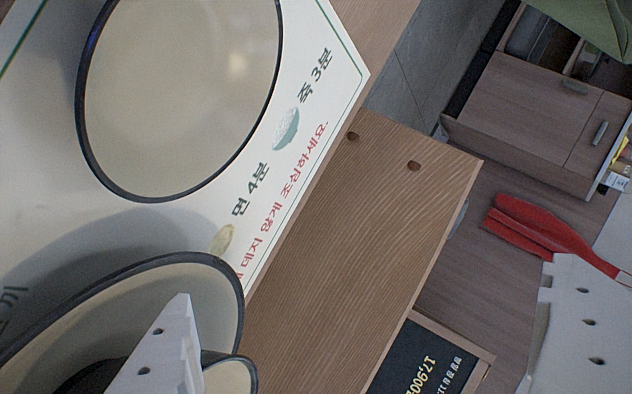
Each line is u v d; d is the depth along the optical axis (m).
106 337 0.227
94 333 0.219
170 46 0.184
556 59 3.342
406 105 2.563
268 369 0.442
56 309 0.172
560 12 2.025
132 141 0.186
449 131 3.253
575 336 0.087
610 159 2.704
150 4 0.169
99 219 0.203
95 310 0.205
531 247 3.053
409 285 0.419
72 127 0.175
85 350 0.219
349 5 0.284
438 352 2.287
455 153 0.403
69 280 0.204
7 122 0.156
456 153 0.403
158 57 0.181
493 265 3.185
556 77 2.898
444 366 2.281
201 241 0.266
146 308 0.238
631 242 2.996
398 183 0.424
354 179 0.440
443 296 3.230
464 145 3.360
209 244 0.274
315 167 0.335
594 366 0.080
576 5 1.979
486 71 3.023
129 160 0.182
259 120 0.218
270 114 0.267
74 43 0.163
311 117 0.303
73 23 0.160
